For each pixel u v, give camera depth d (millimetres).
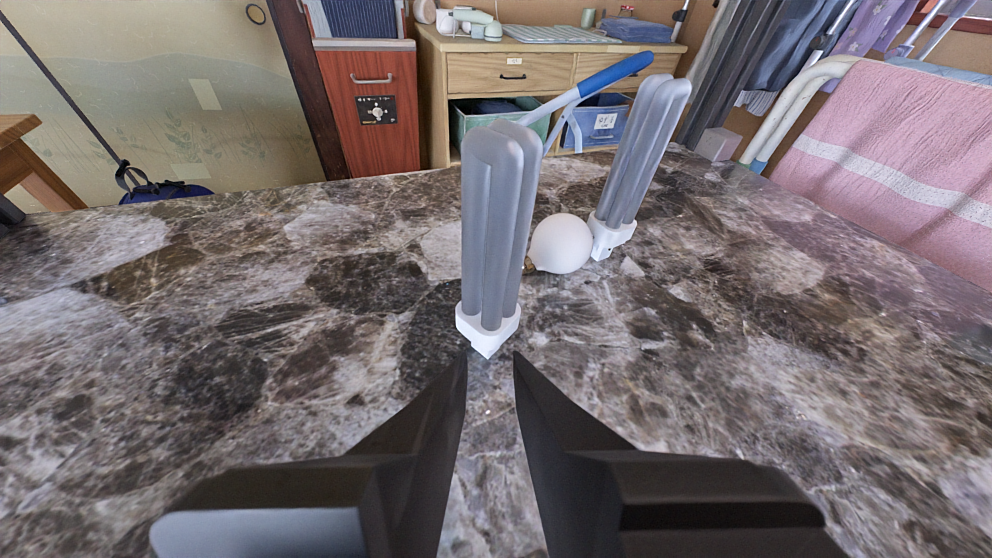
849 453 188
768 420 199
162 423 175
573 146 1641
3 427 169
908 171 413
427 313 241
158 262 260
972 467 187
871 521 164
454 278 269
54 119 1297
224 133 1492
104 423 173
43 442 165
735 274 297
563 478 67
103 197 1527
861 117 443
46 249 262
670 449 183
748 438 190
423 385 200
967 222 374
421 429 74
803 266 313
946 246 393
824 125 476
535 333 234
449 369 105
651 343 235
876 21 1007
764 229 356
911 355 243
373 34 1258
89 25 1146
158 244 275
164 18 1194
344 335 222
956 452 192
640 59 724
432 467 75
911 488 176
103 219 294
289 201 334
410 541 63
